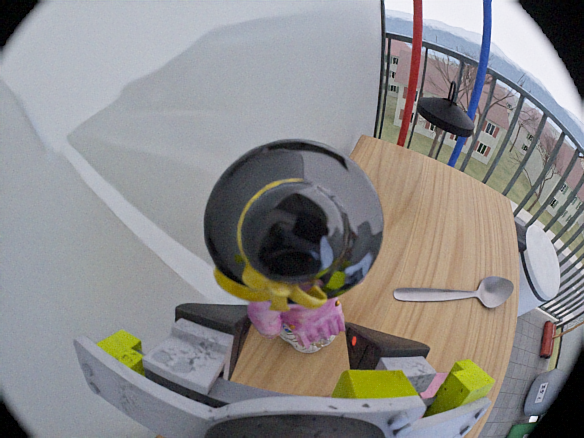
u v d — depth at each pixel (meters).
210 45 0.076
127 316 0.096
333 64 0.194
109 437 0.073
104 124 0.056
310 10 0.116
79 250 0.063
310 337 0.106
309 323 0.098
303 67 0.151
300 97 0.169
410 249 0.221
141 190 0.085
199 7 0.056
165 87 0.071
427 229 0.231
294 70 0.143
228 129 0.118
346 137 0.342
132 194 0.081
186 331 0.065
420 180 0.279
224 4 0.064
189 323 0.071
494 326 0.134
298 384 0.160
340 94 0.246
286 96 0.151
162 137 0.083
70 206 0.055
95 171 0.061
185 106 0.086
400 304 0.188
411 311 0.180
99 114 0.052
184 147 0.097
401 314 0.181
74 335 0.062
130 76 0.055
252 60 0.104
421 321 0.171
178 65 0.070
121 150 0.068
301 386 0.158
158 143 0.083
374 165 0.309
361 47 0.250
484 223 0.215
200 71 0.082
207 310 0.081
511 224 0.199
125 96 0.058
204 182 0.120
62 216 0.052
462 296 0.170
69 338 0.059
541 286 0.235
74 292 0.062
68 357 0.056
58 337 0.052
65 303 0.058
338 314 0.102
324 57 0.172
